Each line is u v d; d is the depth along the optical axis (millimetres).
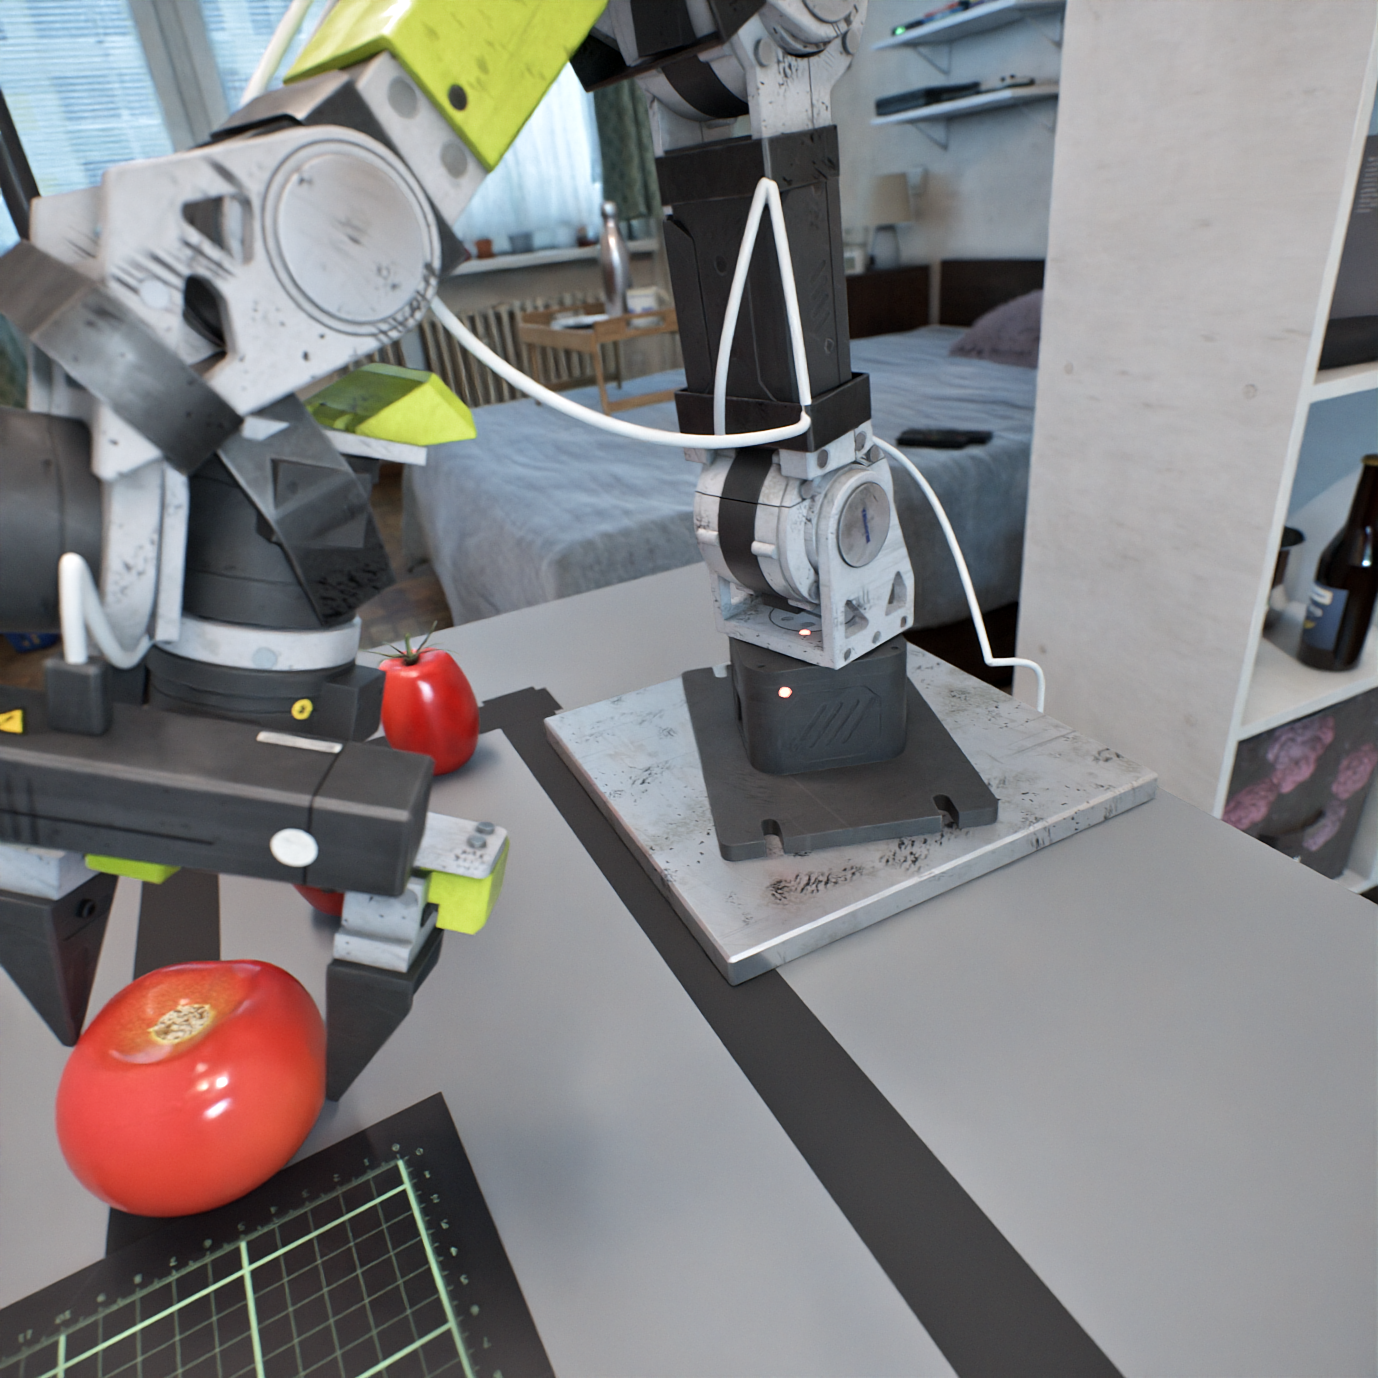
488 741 561
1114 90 935
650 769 484
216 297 211
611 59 342
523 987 376
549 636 694
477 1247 279
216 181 199
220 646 245
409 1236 284
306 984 390
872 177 3277
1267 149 817
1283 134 801
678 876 404
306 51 262
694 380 394
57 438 213
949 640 1850
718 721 504
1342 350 890
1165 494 1010
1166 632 1060
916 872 391
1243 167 840
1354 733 1178
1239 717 1014
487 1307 263
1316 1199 269
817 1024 344
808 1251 270
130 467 203
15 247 238
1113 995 342
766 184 317
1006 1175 285
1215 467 947
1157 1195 275
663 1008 359
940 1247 267
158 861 217
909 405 2219
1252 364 882
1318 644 1105
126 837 213
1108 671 1158
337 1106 333
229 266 206
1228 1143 287
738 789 444
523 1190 297
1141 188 938
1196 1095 303
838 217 346
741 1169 296
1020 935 374
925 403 2219
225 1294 274
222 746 223
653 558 1533
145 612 223
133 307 195
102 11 3468
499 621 731
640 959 383
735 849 406
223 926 430
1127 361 1009
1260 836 1178
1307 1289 248
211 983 304
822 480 390
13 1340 268
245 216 209
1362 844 1301
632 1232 281
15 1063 367
